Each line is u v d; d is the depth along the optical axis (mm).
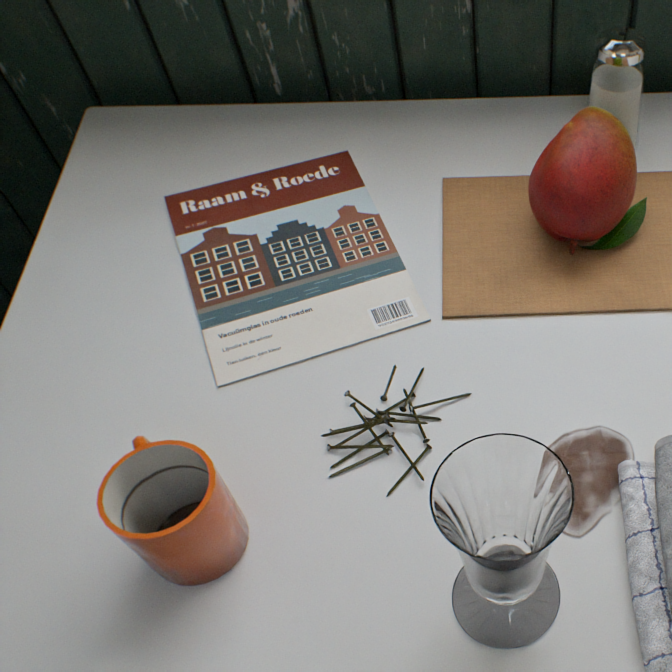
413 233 850
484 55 972
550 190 765
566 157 759
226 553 614
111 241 838
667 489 633
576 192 758
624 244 839
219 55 951
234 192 878
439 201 879
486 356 758
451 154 924
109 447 697
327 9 914
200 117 956
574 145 761
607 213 778
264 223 852
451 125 954
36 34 921
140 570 634
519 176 897
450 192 881
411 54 965
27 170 1071
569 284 806
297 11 913
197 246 831
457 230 848
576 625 612
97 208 865
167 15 909
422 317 781
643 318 787
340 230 847
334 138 937
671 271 817
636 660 598
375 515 663
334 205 869
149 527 631
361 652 599
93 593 623
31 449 696
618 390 737
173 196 874
